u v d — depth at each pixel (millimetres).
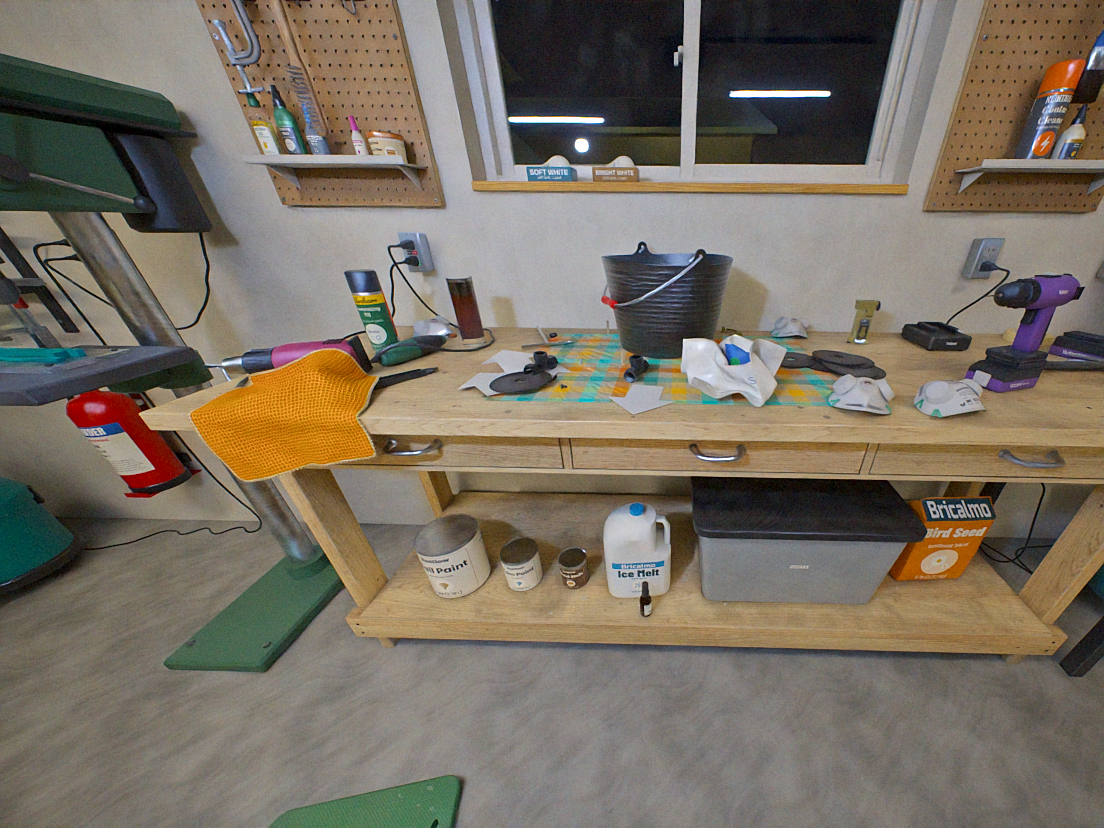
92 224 856
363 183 1033
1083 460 756
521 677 1132
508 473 1542
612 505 1487
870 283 1153
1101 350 922
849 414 687
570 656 1187
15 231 1135
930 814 876
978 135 952
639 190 1035
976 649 1077
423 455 786
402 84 928
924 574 1157
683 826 856
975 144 961
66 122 793
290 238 1127
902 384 817
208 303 1228
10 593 1370
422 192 1040
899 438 660
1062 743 998
